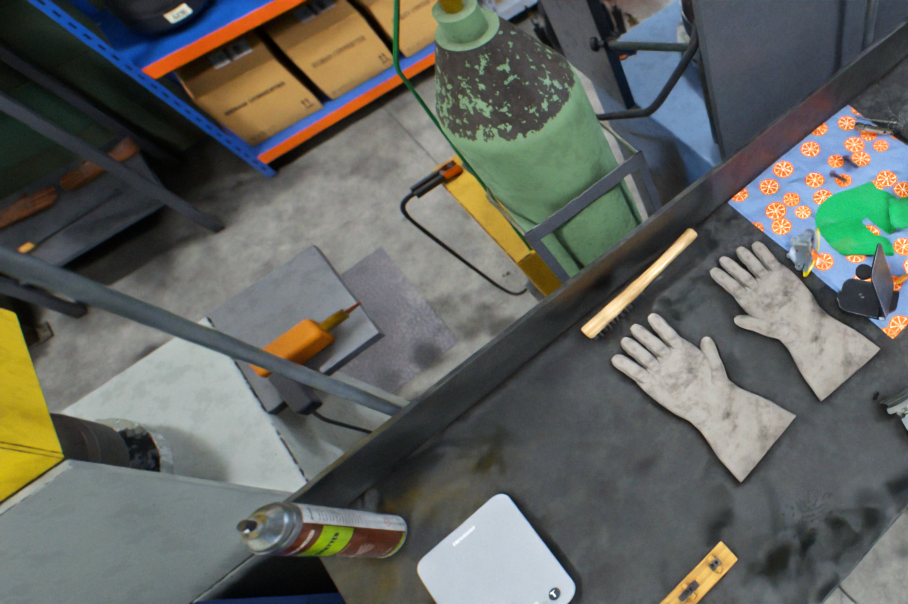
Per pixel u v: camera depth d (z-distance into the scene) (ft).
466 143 2.576
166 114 7.429
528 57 2.482
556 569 2.674
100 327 6.663
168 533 2.581
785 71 3.569
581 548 2.766
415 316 6.536
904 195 3.580
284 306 3.712
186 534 2.657
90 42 5.598
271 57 6.884
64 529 2.218
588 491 2.880
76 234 6.449
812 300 3.243
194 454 3.310
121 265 7.027
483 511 2.799
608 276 3.223
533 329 3.043
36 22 6.164
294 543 2.206
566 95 2.636
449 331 6.465
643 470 2.915
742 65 3.230
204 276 6.913
